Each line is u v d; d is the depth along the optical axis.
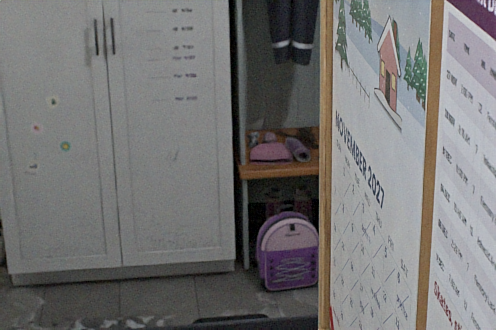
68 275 4.171
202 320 3.124
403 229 0.633
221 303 3.997
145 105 3.855
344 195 0.820
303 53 3.989
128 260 4.089
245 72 4.374
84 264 4.075
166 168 3.962
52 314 3.944
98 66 3.772
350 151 0.785
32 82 3.773
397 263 0.654
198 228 4.074
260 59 4.359
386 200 0.674
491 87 0.454
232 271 4.238
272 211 4.406
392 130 0.645
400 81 0.617
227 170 3.986
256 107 4.440
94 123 3.861
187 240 4.089
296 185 4.614
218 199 4.035
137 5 3.706
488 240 0.471
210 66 3.824
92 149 3.899
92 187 3.959
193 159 3.960
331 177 0.880
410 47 0.588
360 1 0.714
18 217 3.973
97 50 3.703
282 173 4.067
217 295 4.056
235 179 4.427
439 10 0.529
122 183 3.960
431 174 0.565
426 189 0.577
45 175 3.919
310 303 3.982
